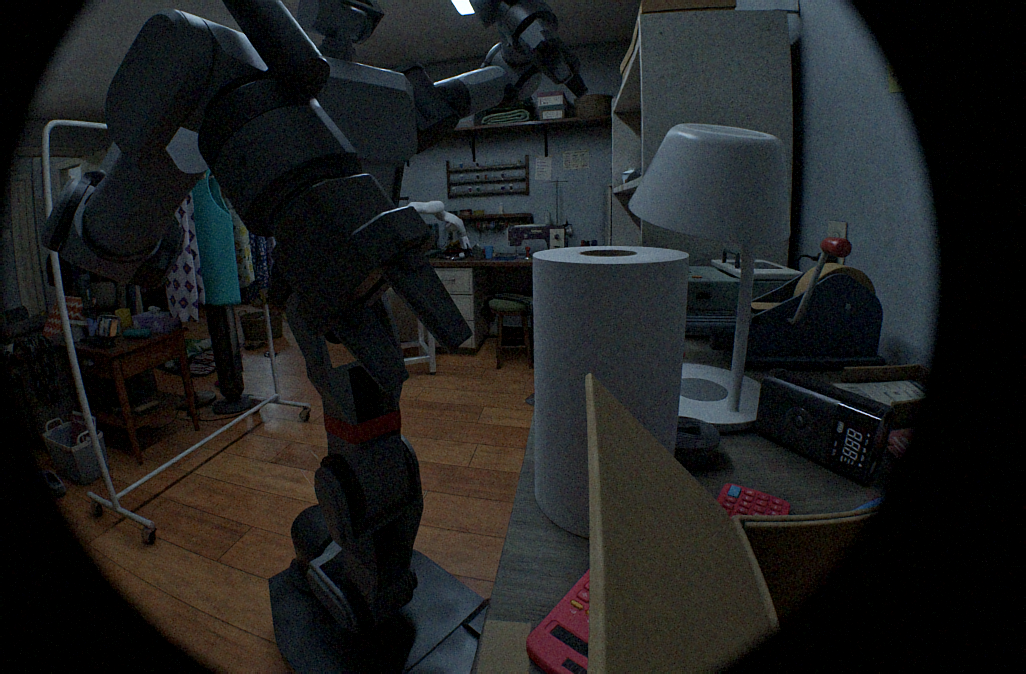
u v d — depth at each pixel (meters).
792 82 0.938
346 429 0.719
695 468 0.393
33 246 4.992
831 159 0.797
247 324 3.770
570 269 0.295
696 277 0.799
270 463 1.864
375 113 0.641
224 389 2.389
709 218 0.427
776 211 0.420
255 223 0.258
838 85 0.738
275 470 1.810
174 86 0.230
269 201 0.246
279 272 0.790
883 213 0.631
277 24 0.245
